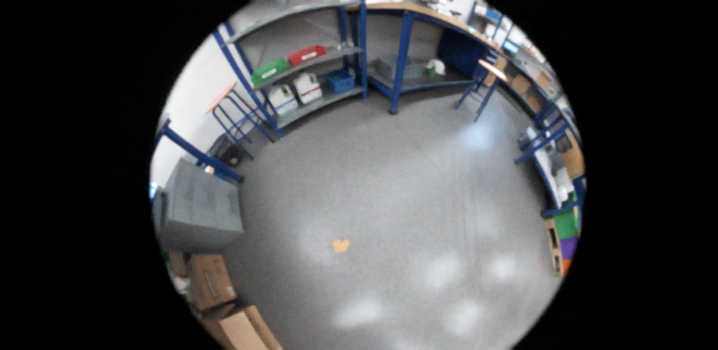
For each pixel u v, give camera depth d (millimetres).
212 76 322
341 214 756
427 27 764
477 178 835
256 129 1020
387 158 886
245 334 230
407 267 643
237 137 920
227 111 650
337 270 640
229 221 562
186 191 261
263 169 871
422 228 722
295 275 616
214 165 531
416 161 879
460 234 696
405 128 989
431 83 983
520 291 432
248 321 319
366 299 577
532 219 673
